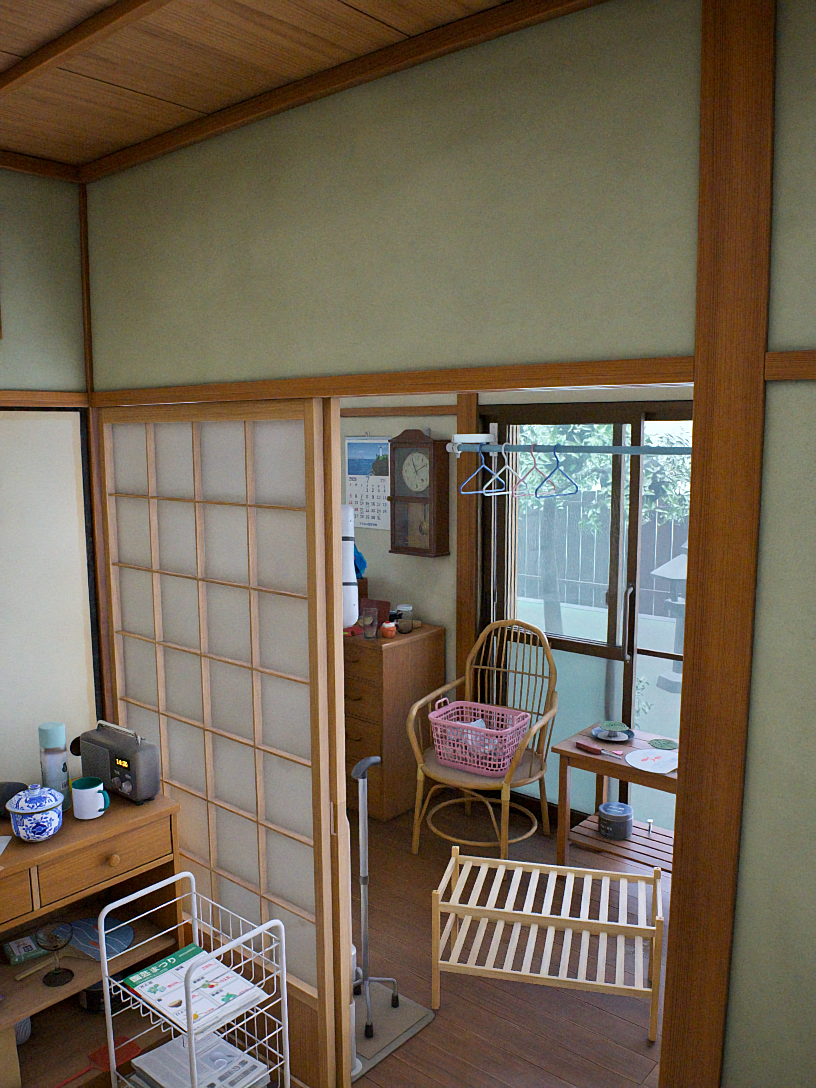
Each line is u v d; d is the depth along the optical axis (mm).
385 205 1806
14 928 2536
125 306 2454
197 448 2344
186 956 2398
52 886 2206
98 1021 2575
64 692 2639
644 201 1446
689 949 1524
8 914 2118
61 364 2538
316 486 2049
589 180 1506
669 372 1440
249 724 2350
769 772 1416
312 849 2239
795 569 1355
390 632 4103
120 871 2360
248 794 2388
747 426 1363
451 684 4064
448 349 1743
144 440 2524
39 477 2519
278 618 2223
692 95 1372
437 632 4285
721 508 1405
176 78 1872
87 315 2569
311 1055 2317
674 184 1410
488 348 1681
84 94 1943
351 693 4166
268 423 2167
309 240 1958
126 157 2330
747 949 1470
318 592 2084
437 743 3760
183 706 2543
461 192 1681
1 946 2476
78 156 2398
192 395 2276
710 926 1493
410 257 1779
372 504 4600
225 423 2276
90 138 2251
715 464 1404
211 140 2140
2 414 2418
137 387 2457
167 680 2582
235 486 2277
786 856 1411
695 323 1400
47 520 2550
